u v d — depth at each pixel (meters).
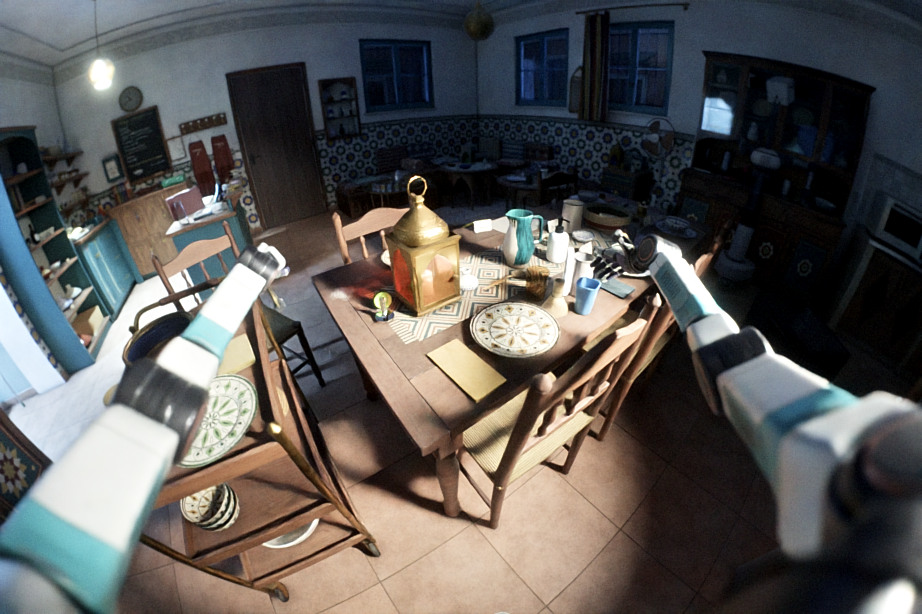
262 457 0.448
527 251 1.057
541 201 1.883
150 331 0.672
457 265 0.880
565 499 1.034
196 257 1.187
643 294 0.971
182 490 0.369
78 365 1.538
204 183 3.137
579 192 1.801
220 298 0.394
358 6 3.188
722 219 2.286
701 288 0.439
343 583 0.787
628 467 1.107
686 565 0.708
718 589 0.588
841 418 0.090
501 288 1.005
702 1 1.758
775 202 1.812
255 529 0.562
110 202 2.489
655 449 1.153
